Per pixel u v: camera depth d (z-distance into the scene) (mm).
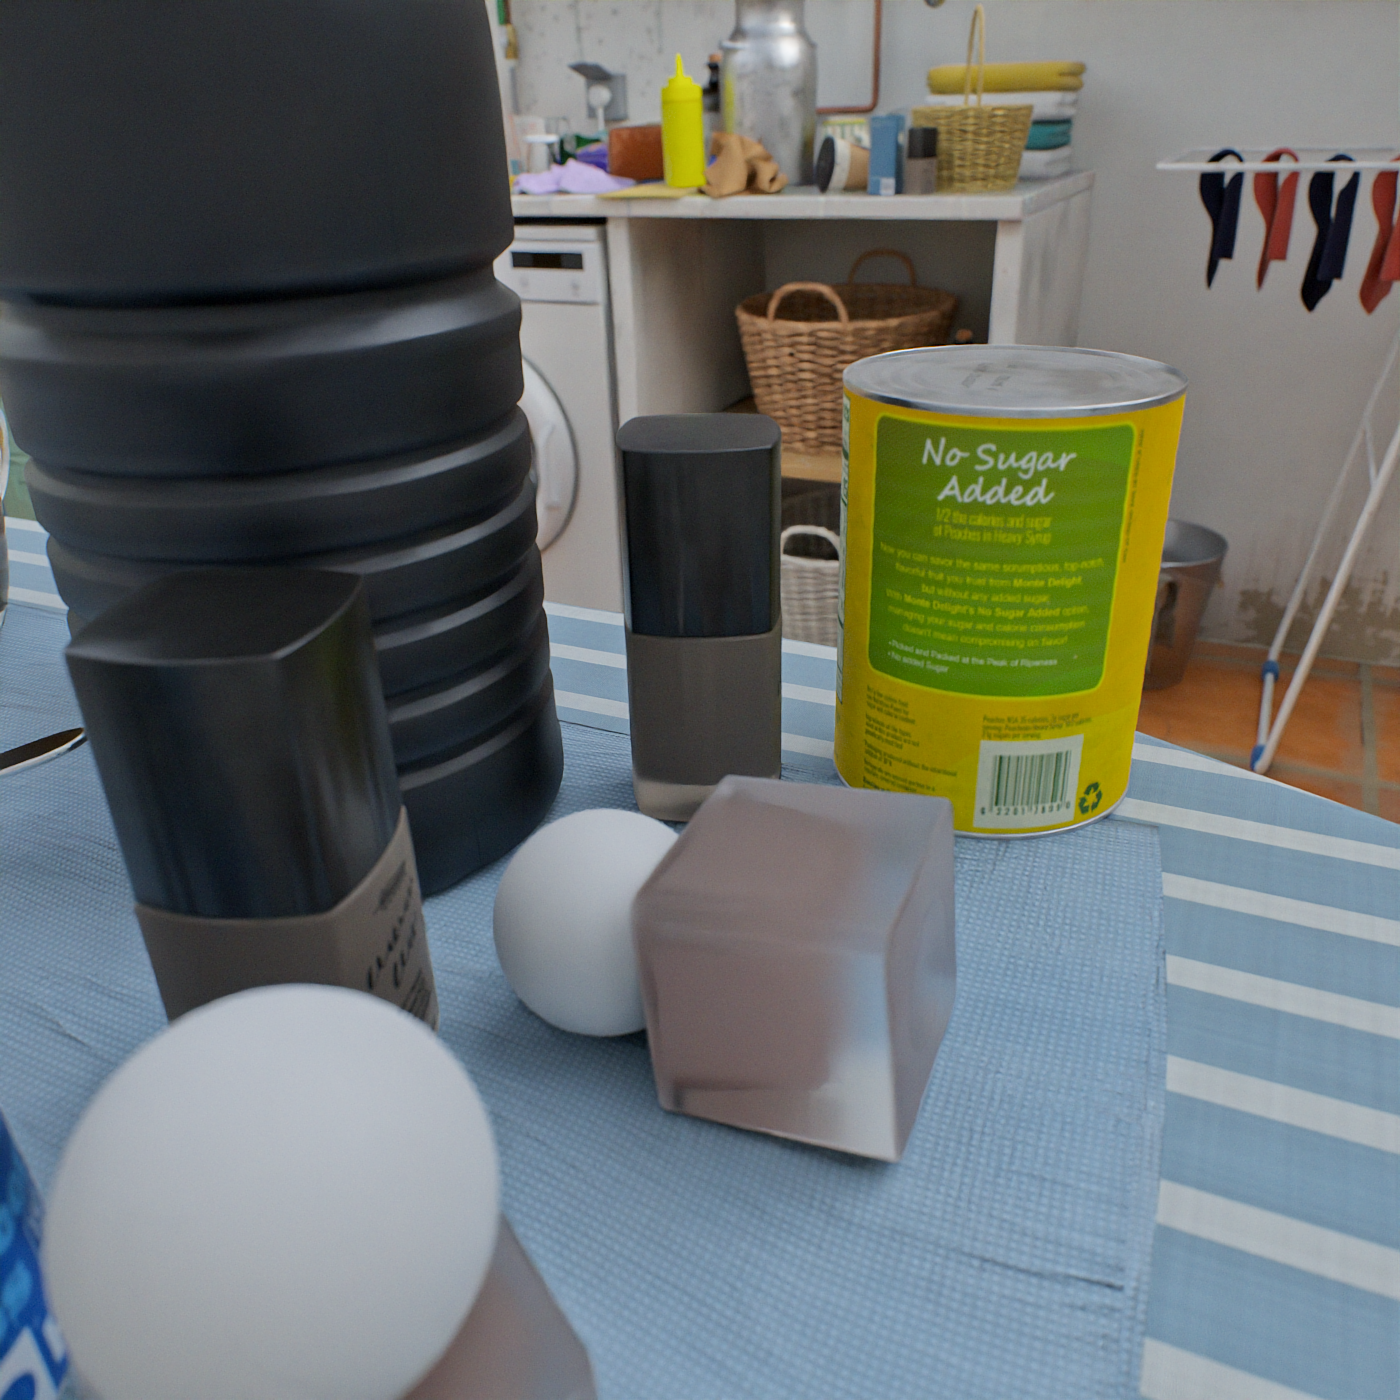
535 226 2081
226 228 197
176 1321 98
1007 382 266
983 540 253
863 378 274
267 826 172
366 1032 114
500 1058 222
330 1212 101
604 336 2104
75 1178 105
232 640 166
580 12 2507
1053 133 1983
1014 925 253
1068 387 259
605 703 357
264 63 190
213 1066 107
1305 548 2342
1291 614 2315
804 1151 200
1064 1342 168
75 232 196
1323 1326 172
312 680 168
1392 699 2233
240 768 167
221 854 174
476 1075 218
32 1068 223
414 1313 106
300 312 211
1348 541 2304
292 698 165
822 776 313
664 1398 163
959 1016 228
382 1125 107
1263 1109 209
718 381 2437
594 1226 188
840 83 2349
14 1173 156
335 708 174
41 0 182
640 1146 202
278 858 174
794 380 2073
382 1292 103
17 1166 158
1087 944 246
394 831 198
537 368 2191
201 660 160
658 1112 209
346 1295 101
